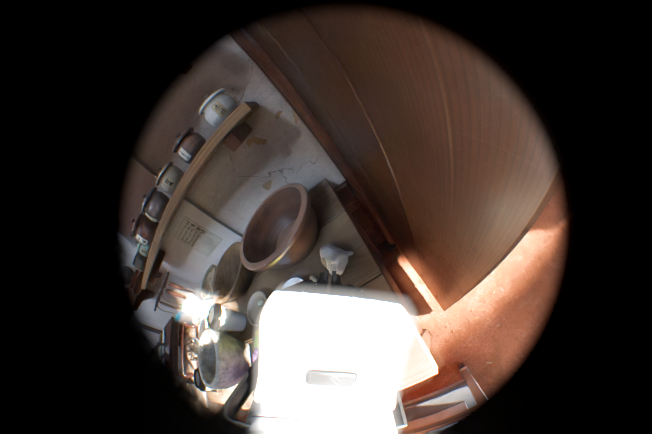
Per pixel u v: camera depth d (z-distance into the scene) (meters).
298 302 0.060
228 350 0.263
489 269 0.110
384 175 0.250
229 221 0.569
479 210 0.088
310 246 0.383
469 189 0.086
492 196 0.069
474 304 0.588
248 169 0.476
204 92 0.259
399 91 0.078
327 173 0.599
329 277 0.351
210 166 0.410
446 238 0.174
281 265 0.351
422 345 0.200
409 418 0.314
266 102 0.361
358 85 0.109
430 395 0.350
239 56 0.234
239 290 0.416
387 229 0.796
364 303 0.066
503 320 0.465
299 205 0.475
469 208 0.098
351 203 0.724
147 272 0.315
